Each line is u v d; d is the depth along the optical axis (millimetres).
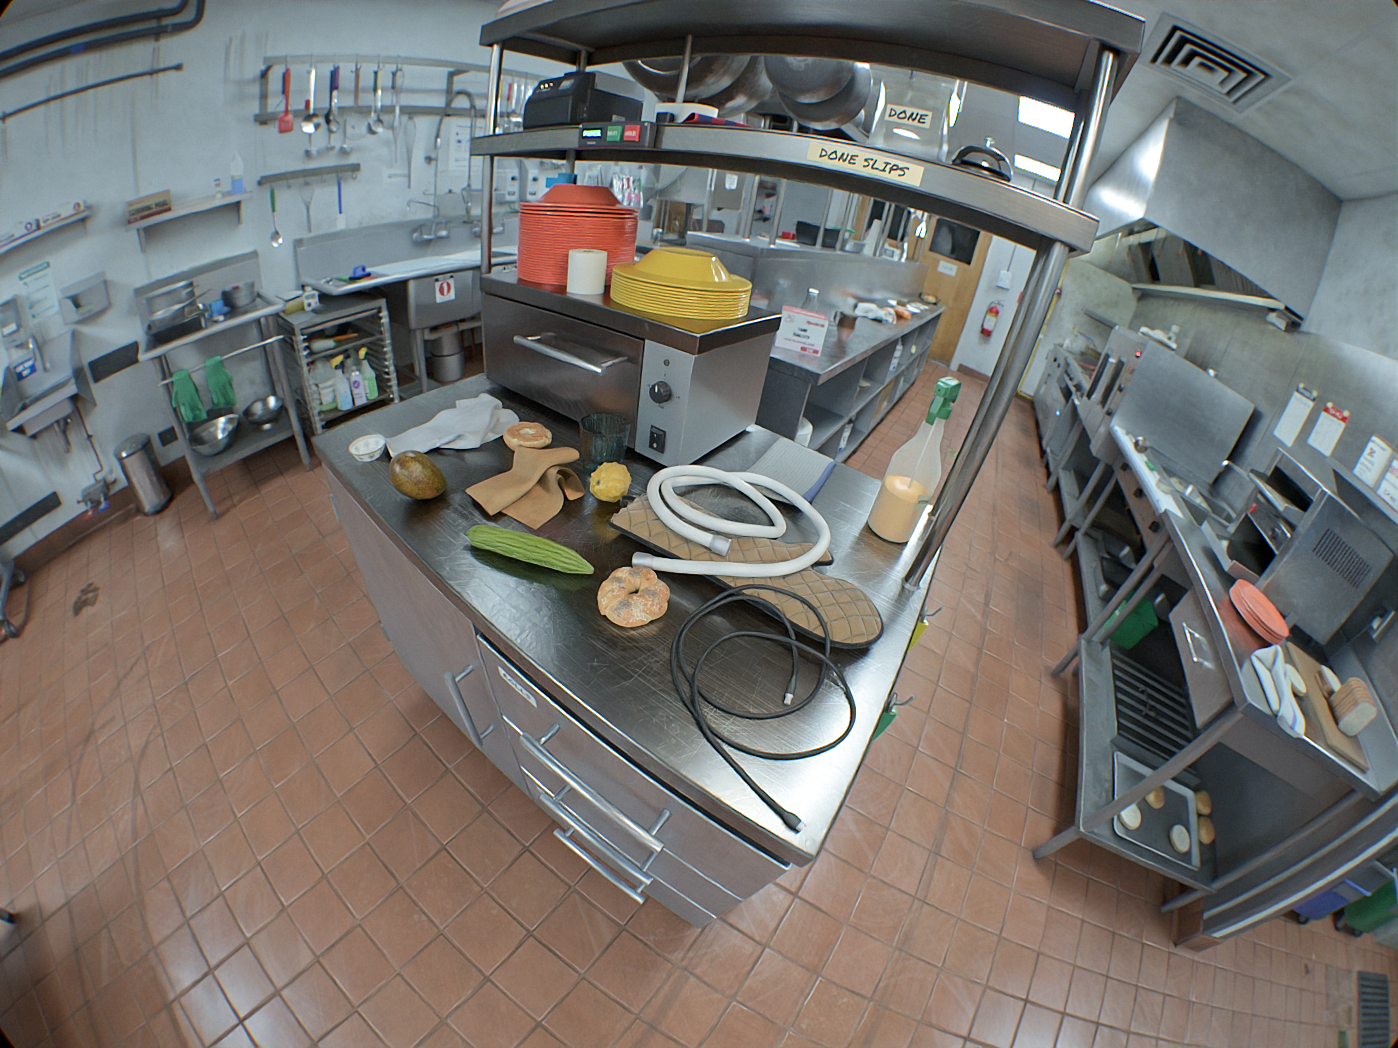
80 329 959
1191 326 2461
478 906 877
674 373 742
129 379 1321
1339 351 828
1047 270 410
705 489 826
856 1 411
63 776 538
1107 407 2208
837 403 2219
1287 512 732
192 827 717
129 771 713
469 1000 685
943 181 415
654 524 664
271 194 1536
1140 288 3564
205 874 642
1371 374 633
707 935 924
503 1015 678
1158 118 1296
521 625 540
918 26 431
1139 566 1350
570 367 866
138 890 486
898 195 663
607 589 577
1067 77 390
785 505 826
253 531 1656
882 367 2716
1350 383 765
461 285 2369
